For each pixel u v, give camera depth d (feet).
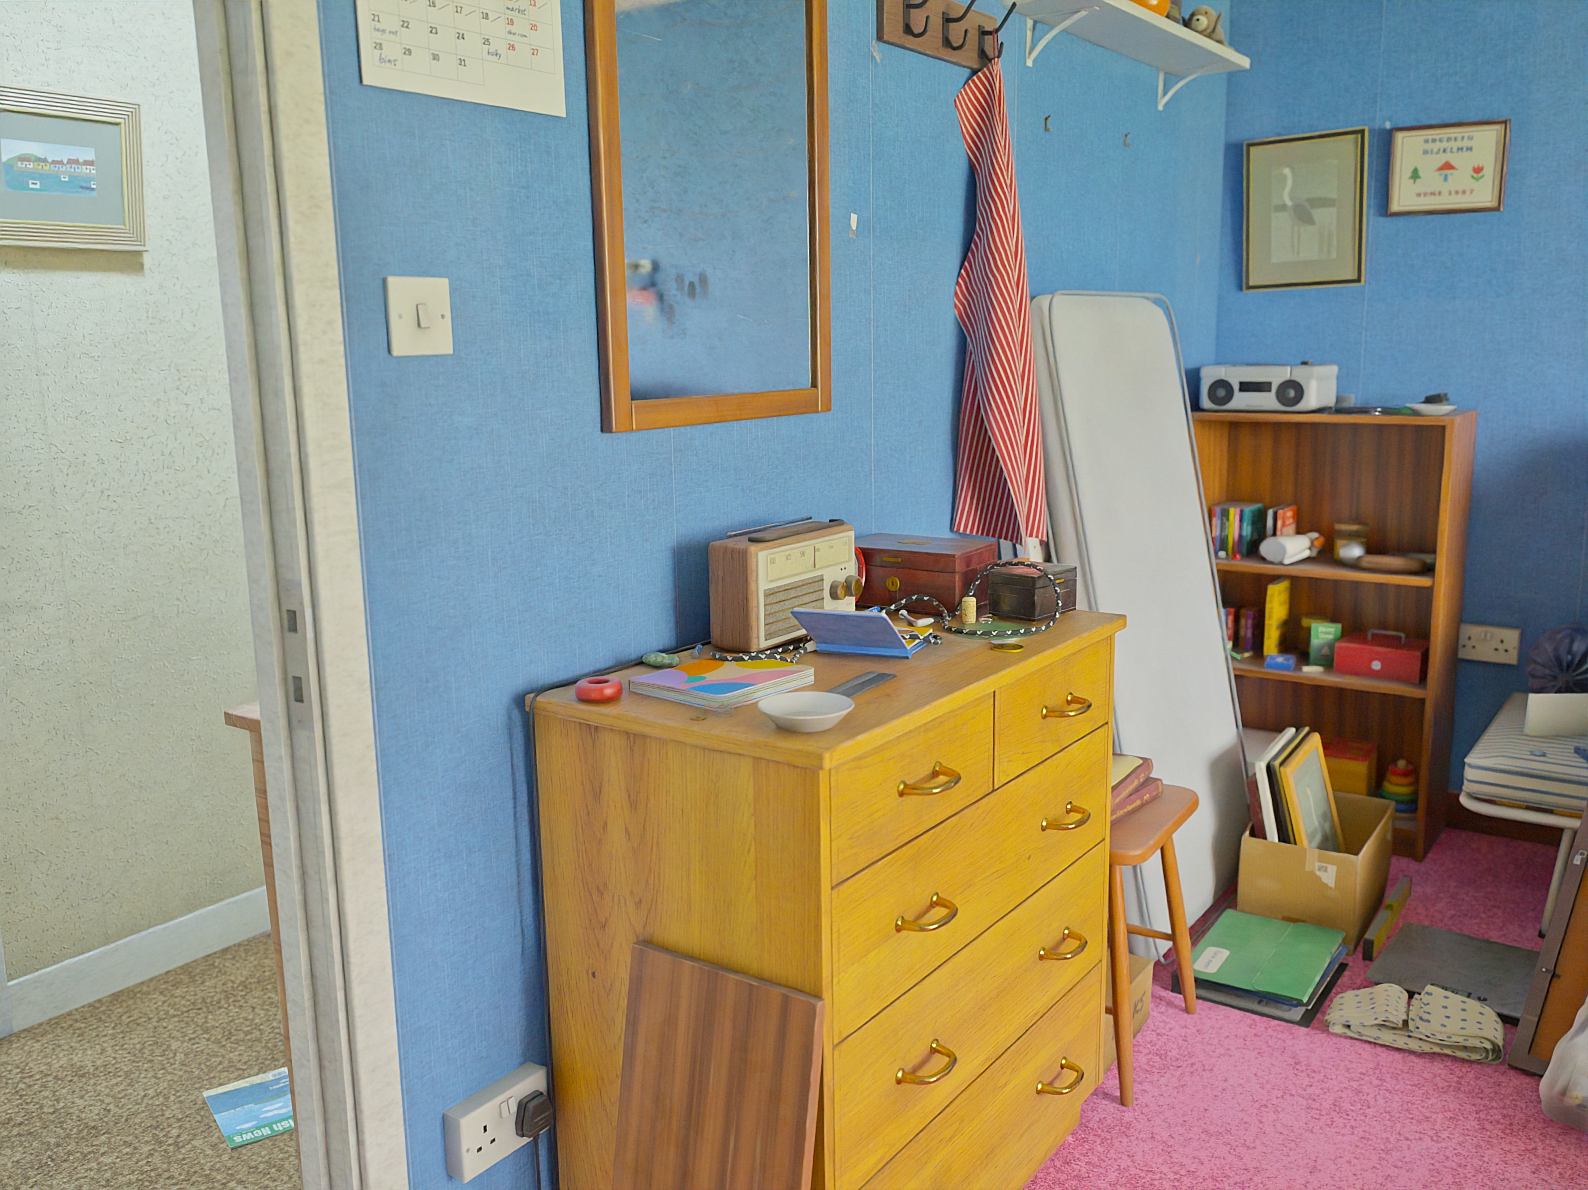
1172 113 10.842
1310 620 11.697
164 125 8.895
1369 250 11.344
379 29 4.751
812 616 5.809
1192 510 10.313
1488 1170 6.980
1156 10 9.289
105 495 8.811
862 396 7.542
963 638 6.432
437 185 5.043
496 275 5.315
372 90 4.776
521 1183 5.923
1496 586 11.204
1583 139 10.356
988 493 8.466
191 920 9.569
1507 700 10.892
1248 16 11.594
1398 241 11.206
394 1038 5.205
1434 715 10.749
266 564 4.779
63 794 8.776
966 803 5.738
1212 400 11.369
